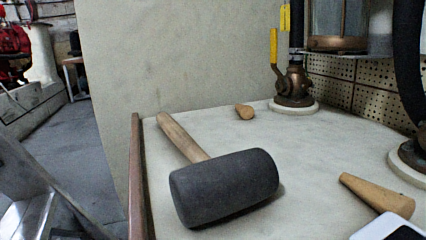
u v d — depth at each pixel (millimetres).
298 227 185
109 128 532
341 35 308
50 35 2532
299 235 176
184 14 501
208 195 175
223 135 389
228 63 580
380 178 234
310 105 474
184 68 546
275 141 355
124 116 536
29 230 309
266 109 513
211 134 396
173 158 322
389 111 370
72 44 2428
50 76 2328
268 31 586
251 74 613
